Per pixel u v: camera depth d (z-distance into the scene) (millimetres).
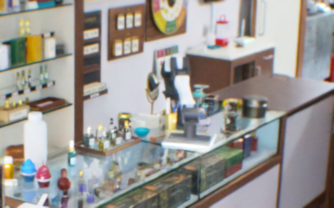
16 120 4730
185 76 3880
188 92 3815
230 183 3930
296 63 7730
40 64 4802
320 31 8398
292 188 4749
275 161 4343
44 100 4698
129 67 5632
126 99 5687
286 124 4451
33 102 4618
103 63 5357
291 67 7595
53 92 4802
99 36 5153
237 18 6900
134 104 5789
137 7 5527
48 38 4710
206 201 3715
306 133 4761
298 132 4641
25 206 2948
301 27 7597
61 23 4621
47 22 4680
